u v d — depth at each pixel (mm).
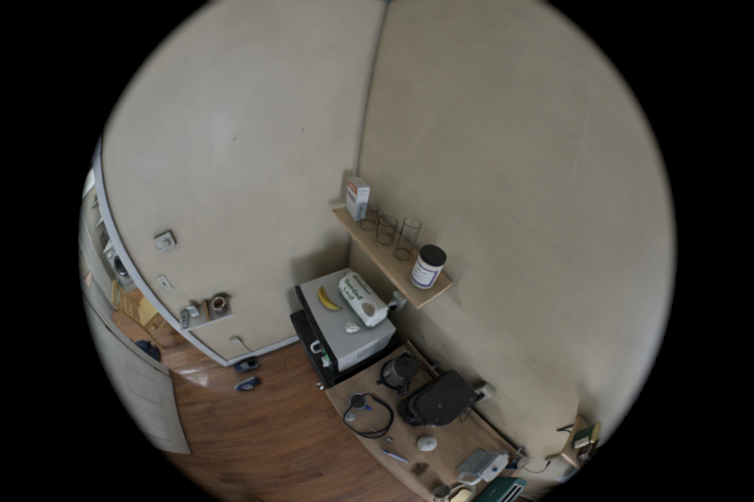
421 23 322
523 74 223
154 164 289
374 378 814
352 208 849
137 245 341
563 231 306
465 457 445
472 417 639
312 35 368
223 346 1070
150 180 304
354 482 634
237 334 1110
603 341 189
